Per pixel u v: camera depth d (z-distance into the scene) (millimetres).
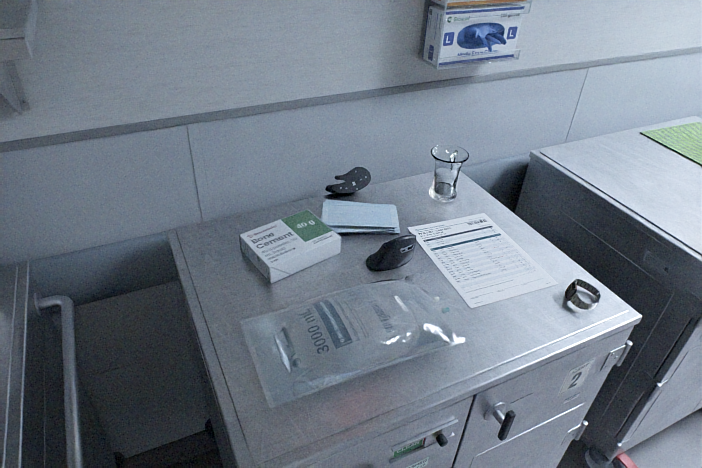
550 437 1164
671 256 1212
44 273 1126
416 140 1413
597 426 1567
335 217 1174
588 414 1589
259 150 1215
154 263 1238
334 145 1302
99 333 1309
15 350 859
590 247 1431
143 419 1563
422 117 1376
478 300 1001
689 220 1269
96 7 906
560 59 1481
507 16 1220
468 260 1101
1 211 1030
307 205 1251
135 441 1603
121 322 1320
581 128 1701
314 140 1267
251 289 1001
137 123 1051
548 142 1666
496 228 1203
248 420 768
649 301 1294
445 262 1092
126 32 950
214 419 1201
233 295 985
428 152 1458
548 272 1081
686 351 1267
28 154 992
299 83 1164
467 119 1452
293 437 749
